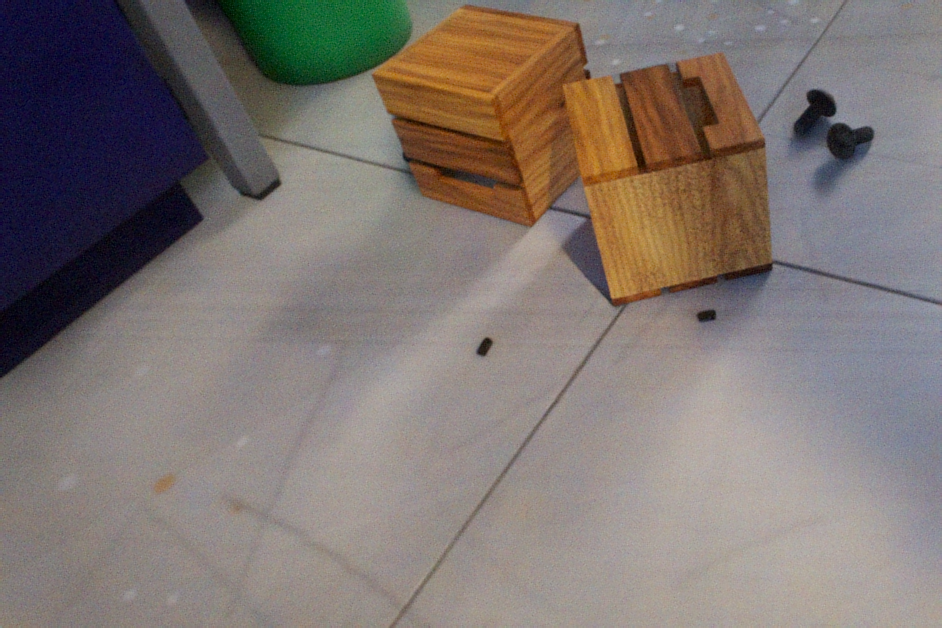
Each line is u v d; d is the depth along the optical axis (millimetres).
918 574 469
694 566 487
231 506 551
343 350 640
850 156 725
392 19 937
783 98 814
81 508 562
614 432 559
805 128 758
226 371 637
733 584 477
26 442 608
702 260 626
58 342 679
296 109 896
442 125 677
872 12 911
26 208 592
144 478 574
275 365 636
